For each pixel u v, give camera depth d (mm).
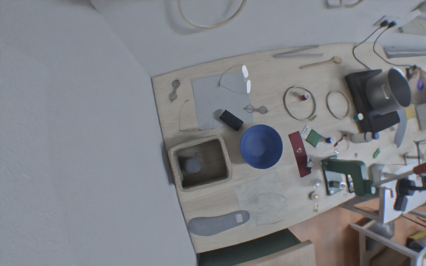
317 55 664
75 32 205
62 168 153
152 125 553
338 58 657
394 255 926
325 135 626
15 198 86
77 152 185
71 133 181
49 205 120
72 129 184
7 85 93
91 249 153
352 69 659
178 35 467
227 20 415
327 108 638
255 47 640
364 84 583
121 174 284
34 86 127
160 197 444
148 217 335
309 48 665
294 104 641
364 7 407
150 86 637
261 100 644
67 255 117
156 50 507
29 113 118
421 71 609
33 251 84
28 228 89
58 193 137
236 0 372
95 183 206
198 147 620
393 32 577
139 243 262
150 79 660
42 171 124
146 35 423
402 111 628
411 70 627
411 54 721
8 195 80
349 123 630
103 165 237
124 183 286
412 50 726
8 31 87
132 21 354
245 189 608
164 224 407
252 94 647
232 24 472
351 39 655
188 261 479
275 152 587
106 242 184
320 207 593
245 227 592
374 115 567
